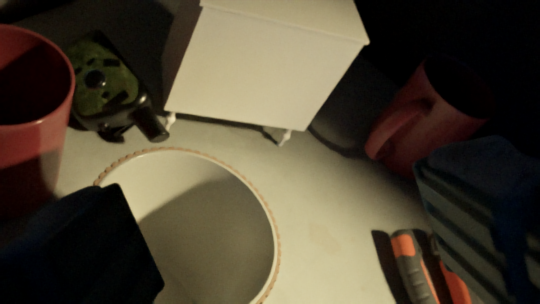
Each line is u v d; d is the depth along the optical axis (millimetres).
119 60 404
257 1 366
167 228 341
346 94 571
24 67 344
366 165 517
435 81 532
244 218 308
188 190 317
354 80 592
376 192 500
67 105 305
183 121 460
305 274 415
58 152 335
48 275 57
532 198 55
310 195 466
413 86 483
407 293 431
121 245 74
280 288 399
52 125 300
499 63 599
